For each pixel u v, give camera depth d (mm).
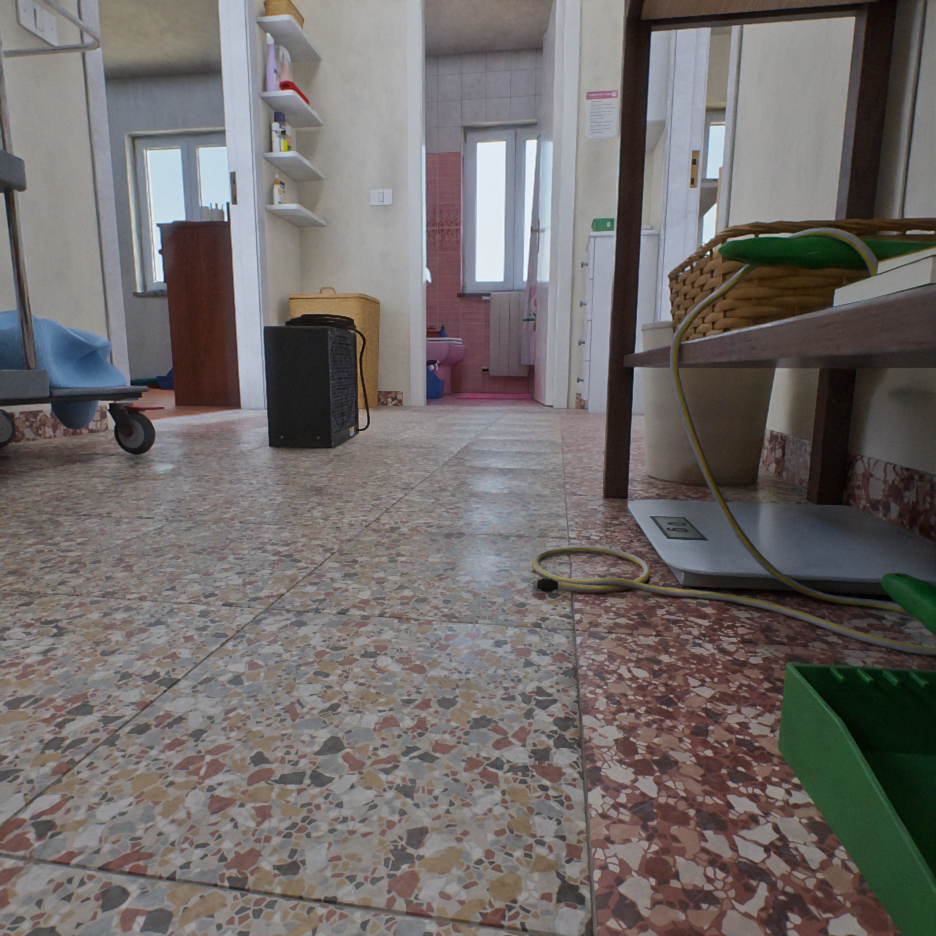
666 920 211
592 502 880
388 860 236
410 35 2908
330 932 205
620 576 563
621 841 246
